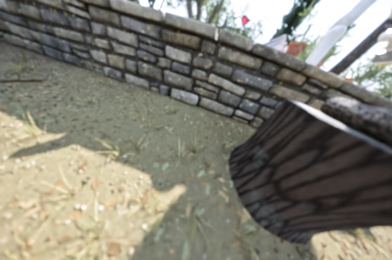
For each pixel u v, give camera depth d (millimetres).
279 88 783
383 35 570
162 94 1057
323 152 209
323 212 225
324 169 207
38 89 577
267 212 333
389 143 186
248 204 379
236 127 940
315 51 690
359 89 632
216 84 874
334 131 195
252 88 851
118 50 866
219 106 1003
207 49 732
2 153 283
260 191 351
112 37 807
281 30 13431
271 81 765
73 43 922
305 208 249
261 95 868
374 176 153
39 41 943
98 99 678
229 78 844
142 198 318
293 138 271
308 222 265
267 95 856
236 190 435
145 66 900
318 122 221
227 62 774
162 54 822
